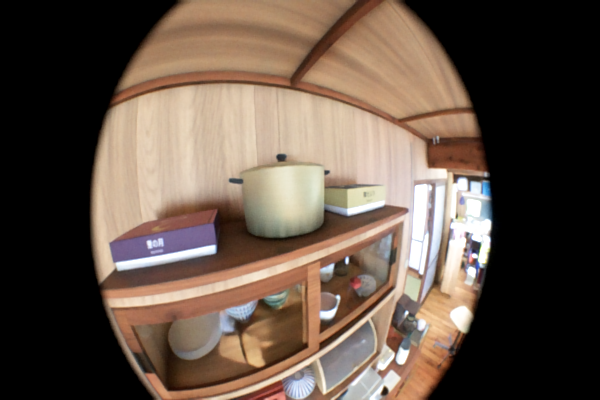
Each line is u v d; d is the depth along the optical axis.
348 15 0.235
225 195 0.508
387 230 0.466
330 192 0.513
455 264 1.826
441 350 1.166
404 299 1.125
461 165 0.976
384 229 0.422
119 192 0.327
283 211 0.317
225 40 0.303
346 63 0.440
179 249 0.243
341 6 0.225
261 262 0.247
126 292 0.146
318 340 0.353
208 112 0.447
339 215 0.477
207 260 0.252
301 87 0.561
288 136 0.588
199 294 0.214
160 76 0.325
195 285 0.201
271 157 0.567
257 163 0.546
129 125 0.318
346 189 0.439
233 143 0.500
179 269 0.219
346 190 0.439
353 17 0.231
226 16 0.230
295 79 0.503
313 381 0.475
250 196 0.336
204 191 0.475
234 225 0.469
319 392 0.486
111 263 0.318
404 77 0.445
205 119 0.446
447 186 2.141
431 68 0.327
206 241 0.265
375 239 0.435
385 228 0.422
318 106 0.633
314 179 0.335
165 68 0.306
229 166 0.503
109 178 0.299
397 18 0.207
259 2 0.214
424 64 0.327
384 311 0.580
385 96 0.634
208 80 0.412
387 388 0.625
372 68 0.444
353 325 0.415
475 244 2.121
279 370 0.310
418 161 1.198
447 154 1.117
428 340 1.428
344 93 0.656
